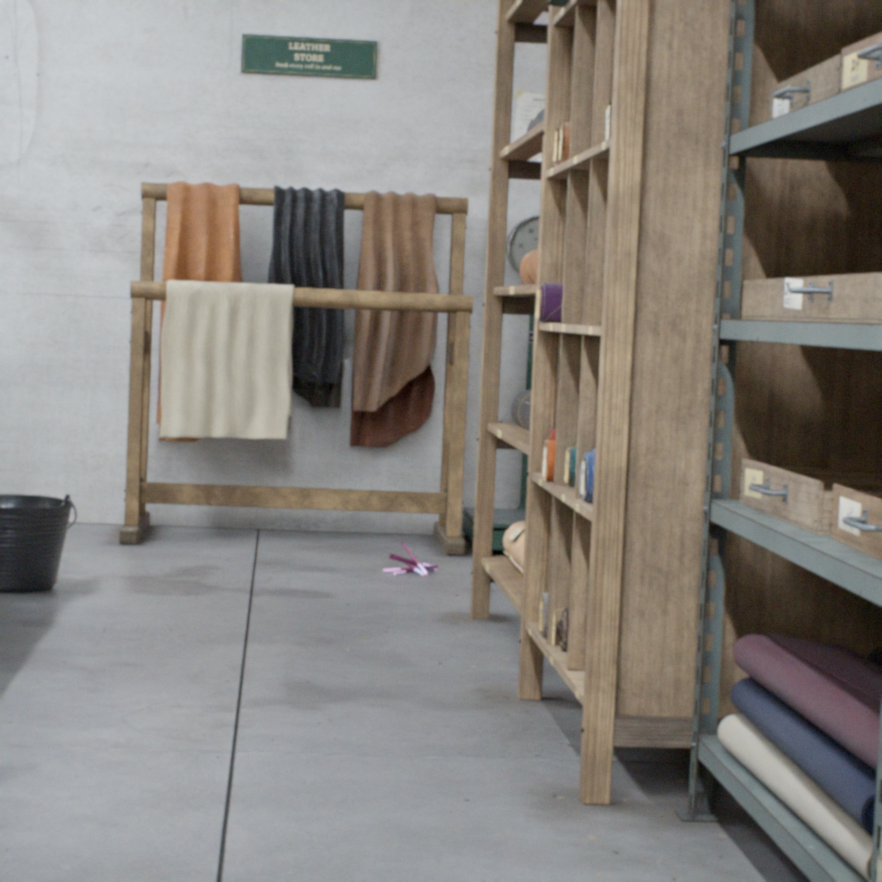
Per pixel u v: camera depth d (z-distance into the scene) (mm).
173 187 6691
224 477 6959
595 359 3482
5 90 6816
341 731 3694
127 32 6835
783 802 2736
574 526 3499
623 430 3180
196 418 6413
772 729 2758
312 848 2887
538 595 4059
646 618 3247
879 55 2428
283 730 3680
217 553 6238
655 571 3243
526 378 6945
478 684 4222
